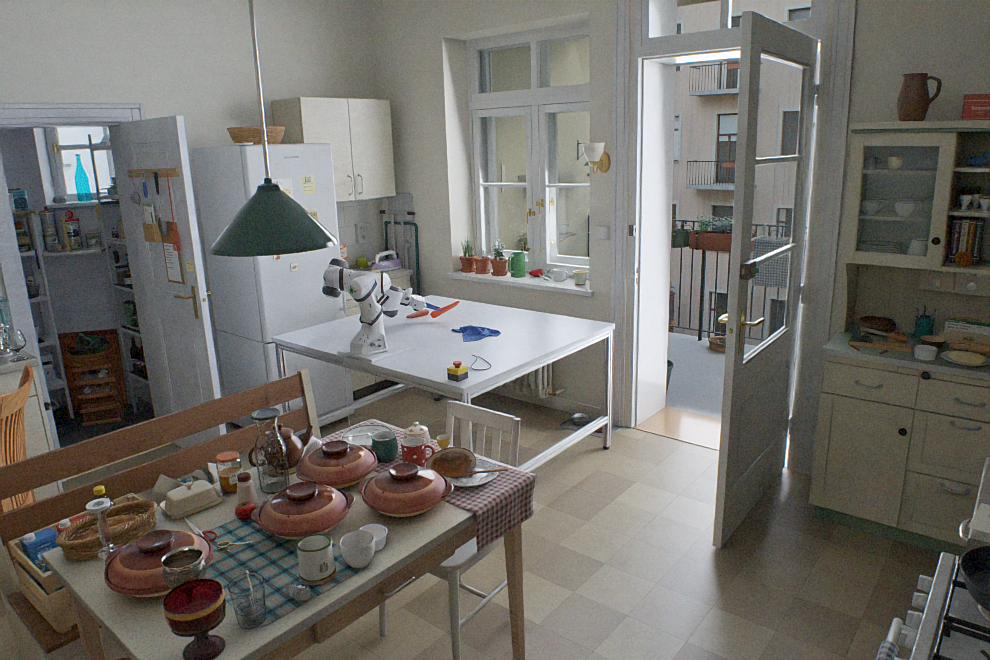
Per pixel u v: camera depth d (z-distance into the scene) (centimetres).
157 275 391.2
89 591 162.2
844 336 315.2
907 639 132.9
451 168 491.3
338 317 439.8
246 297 405.6
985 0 272.7
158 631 148.1
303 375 296.6
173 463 253.4
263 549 179.3
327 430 447.1
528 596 275.2
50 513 220.9
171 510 196.6
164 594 161.1
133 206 390.1
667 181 424.2
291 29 456.7
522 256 477.5
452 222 500.3
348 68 497.9
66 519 210.5
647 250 415.9
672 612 262.3
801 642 242.5
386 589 175.7
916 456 285.2
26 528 215.3
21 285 352.2
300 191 404.1
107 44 368.8
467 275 495.3
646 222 409.8
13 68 335.3
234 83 431.1
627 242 408.9
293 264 407.2
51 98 351.3
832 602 263.1
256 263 390.0
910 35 293.3
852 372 295.2
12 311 349.5
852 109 315.4
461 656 242.8
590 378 448.6
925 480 284.8
